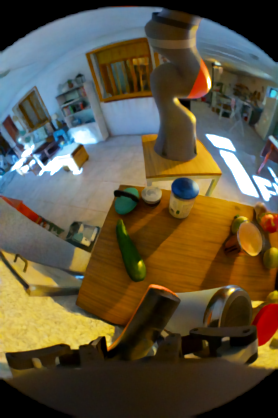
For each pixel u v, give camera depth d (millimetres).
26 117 2173
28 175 2555
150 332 74
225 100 1938
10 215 411
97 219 1425
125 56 917
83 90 1387
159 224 392
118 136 2464
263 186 1246
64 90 1358
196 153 520
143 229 393
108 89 1616
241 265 272
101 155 2137
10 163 3710
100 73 1263
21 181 2520
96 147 2360
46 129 2393
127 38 500
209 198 408
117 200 434
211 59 1225
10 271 268
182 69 177
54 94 1565
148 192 405
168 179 515
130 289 308
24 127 2401
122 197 435
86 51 708
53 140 2396
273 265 195
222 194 1313
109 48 741
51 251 709
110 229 412
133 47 722
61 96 1564
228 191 1319
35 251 579
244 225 234
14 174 3053
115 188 1623
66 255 861
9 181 2897
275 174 1307
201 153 536
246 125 2491
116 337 201
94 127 2119
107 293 310
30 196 1998
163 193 451
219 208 381
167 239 364
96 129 2153
